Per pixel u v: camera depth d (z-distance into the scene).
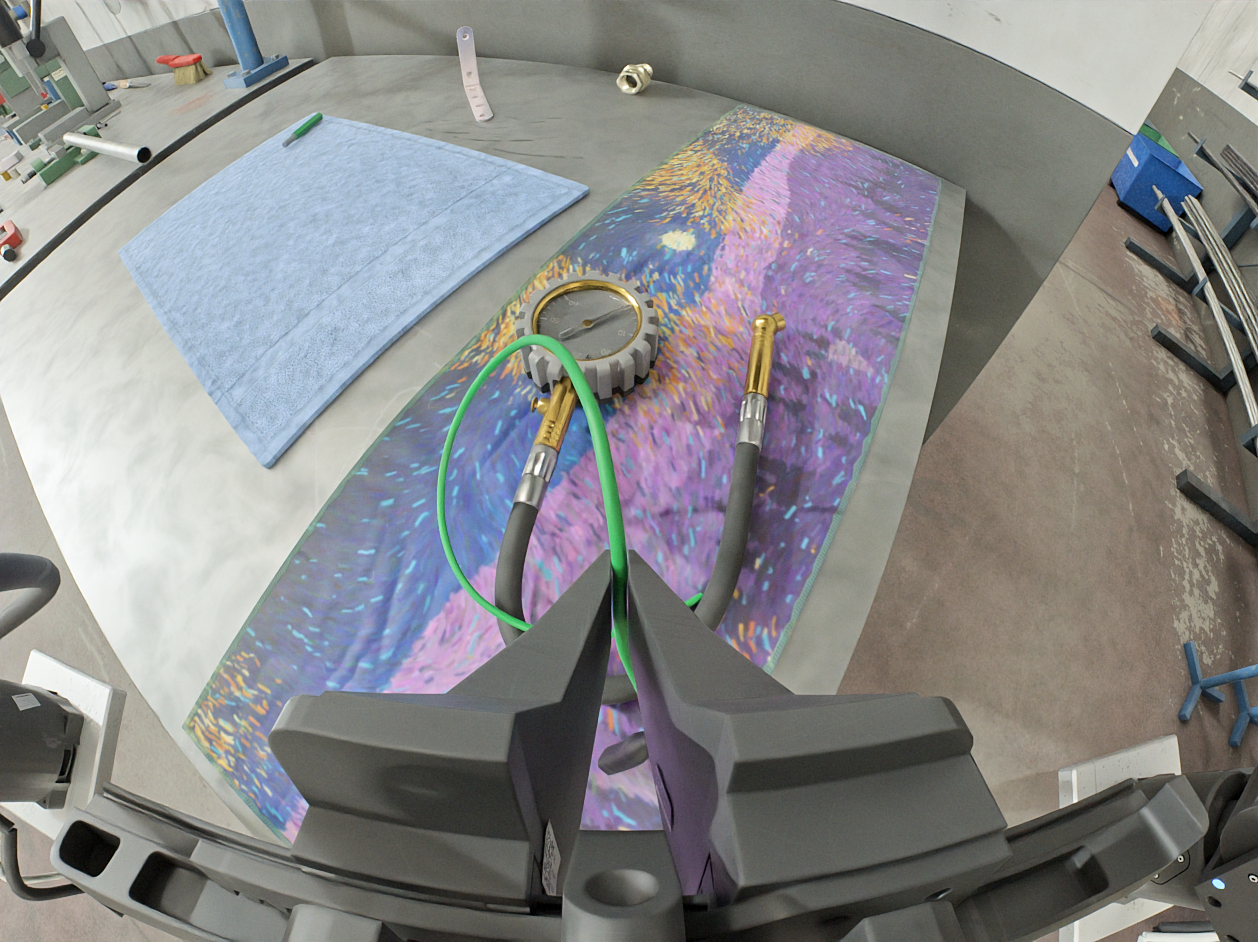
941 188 0.422
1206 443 1.399
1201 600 1.074
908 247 0.361
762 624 0.222
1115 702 0.947
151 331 0.305
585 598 0.099
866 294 0.328
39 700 0.137
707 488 0.253
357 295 0.308
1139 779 0.161
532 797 0.054
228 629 0.204
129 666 0.185
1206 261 1.768
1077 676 0.991
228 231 0.360
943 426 1.343
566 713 0.072
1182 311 1.854
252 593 0.215
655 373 0.282
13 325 0.322
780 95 0.468
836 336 0.306
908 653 1.041
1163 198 1.740
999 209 0.434
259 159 0.432
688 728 0.064
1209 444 1.398
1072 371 1.504
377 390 0.276
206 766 0.169
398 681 0.202
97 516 0.225
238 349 0.286
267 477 0.247
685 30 0.449
